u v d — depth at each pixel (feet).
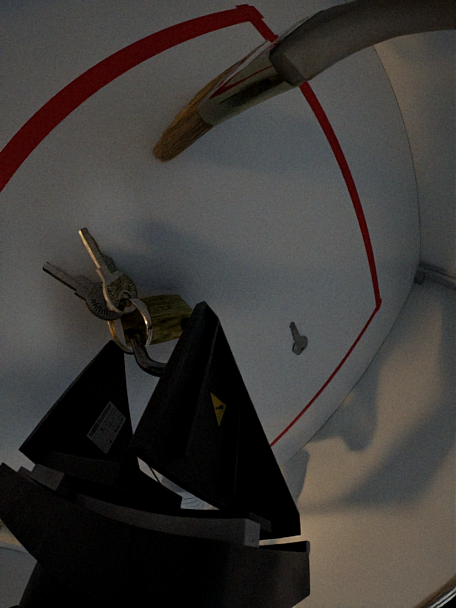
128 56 0.241
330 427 1.435
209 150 0.401
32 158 0.244
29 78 0.167
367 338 1.234
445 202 0.943
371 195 0.751
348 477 1.087
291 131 0.473
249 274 0.559
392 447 1.028
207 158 0.405
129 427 0.314
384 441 1.097
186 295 0.491
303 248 0.629
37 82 0.181
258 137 0.439
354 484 1.022
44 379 0.373
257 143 0.444
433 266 1.441
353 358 1.211
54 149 0.260
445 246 1.184
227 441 0.219
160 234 0.417
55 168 0.275
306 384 0.964
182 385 0.196
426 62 0.353
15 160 0.227
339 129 0.551
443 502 0.476
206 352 0.260
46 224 0.300
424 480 0.701
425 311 1.403
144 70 0.271
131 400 0.508
